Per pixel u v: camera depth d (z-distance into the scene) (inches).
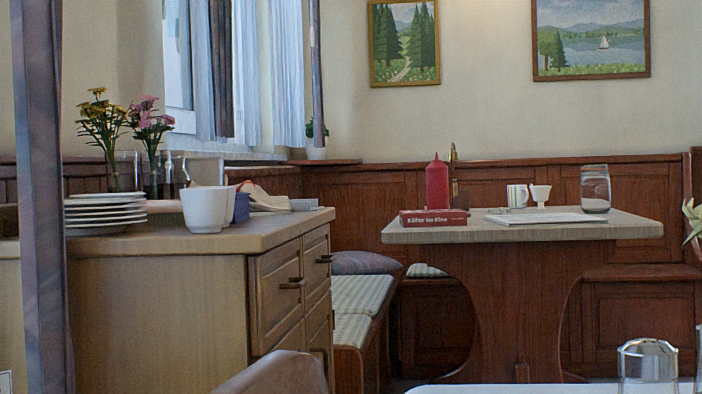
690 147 183.29
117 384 60.96
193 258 60.16
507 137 187.42
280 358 28.17
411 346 171.01
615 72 184.44
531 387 35.52
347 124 190.47
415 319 171.08
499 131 187.54
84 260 60.88
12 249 60.83
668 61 183.85
